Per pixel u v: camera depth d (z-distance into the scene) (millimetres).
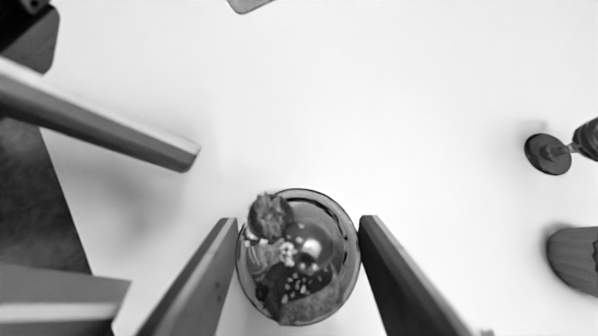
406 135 211
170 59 231
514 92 227
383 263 70
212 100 219
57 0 251
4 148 951
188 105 216
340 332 165
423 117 217
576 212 193
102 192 191
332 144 207
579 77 234
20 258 831
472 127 215
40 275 59
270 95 221
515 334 167
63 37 237
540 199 196
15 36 65
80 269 824
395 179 199
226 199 191
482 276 178
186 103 217
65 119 53
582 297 175
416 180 199
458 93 226
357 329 166
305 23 248
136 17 246
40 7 68
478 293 174
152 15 248
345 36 244
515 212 192
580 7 262
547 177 202
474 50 242
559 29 252
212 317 69
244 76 227
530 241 186
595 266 151
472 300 173
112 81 223
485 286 176
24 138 965
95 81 222
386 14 254
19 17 66
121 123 59
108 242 180
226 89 222
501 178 201
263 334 164
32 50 71
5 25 64
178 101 218
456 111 220
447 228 188
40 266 825
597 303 174
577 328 169
